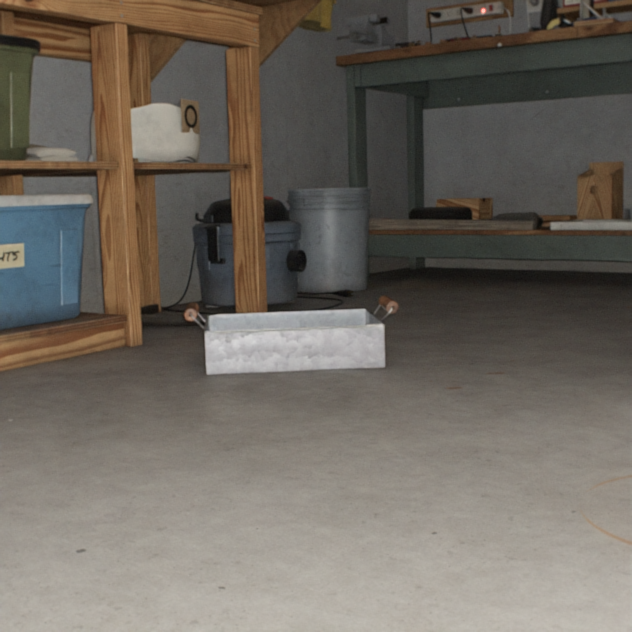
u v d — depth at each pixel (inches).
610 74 143.41
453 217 144.72
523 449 48.11
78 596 31.48
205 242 110.22
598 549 34.31
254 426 54.68
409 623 28.89
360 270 130.21
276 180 135.12
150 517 39.35
